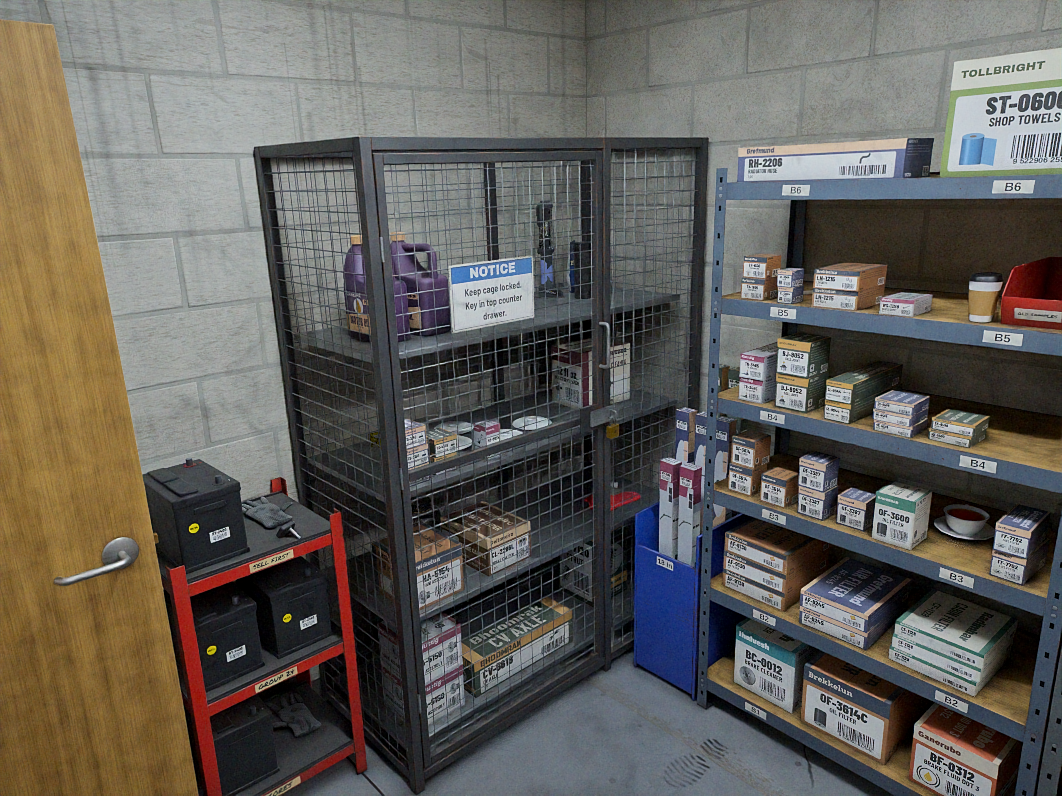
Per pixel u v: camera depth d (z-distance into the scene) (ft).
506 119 9.144
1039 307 5.522
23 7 5.938
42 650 5.337
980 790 6.609
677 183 9.187
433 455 7.405
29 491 5.095
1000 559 6.056
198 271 7.124
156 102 6.639
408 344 7.041
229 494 6.553
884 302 6.280
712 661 8.853
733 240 8.786
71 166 4.905
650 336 9.990
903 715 7.377
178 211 6.916
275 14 7.156
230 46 6.948
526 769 7.844
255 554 6.720
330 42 7.547
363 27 7.744
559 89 9.600
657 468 10.393
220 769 7.008
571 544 8.811
